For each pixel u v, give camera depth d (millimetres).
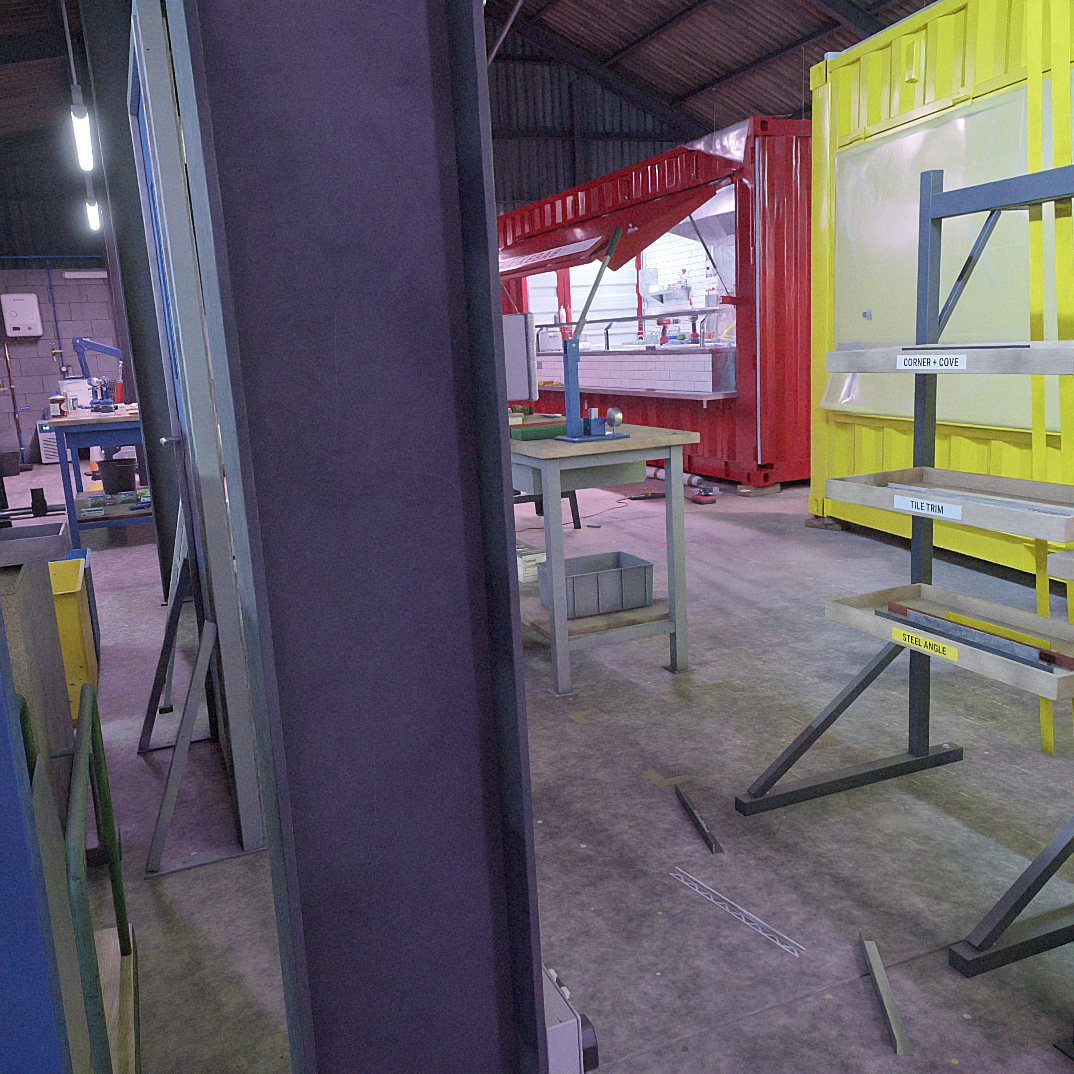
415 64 930
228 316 835
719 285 11620
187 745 2500
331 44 900
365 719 1014
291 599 965
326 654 987
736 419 7674
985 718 3189
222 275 829
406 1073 1097
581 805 2747
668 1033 1849
